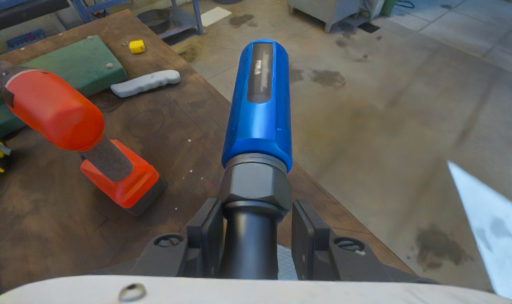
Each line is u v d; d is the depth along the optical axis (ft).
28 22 6.456
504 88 5.649
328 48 6.854
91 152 0.868
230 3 8.830
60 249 1.122
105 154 0.914
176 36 7.573
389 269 0.212
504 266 3.415
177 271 0.182
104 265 1.075
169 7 8.032
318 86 5.897
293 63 6.482
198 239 0.256
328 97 5.656
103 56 1.883
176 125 1.563
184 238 0.242
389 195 4.158
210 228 0.278
